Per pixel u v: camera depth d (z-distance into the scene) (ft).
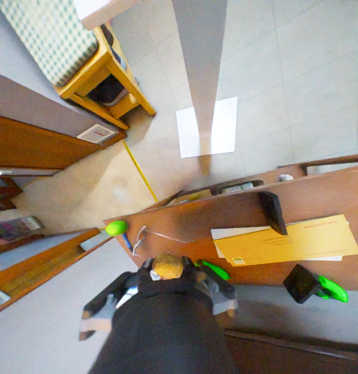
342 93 1.981
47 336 0.980
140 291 0.333
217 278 0.386
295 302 0.758
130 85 1.907
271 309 0.756
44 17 1.287
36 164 3.405
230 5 1.885
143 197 3.954
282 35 1.883
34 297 1.544
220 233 0.743
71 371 0.722
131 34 2.320
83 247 6.425
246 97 2.293
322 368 0.439
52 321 1.110
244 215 0.672
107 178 3.992
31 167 3.476
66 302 1.301
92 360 0.747
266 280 0.838
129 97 2.333
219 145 2.720
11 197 6.045
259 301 0.817
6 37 1.425
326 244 0.599
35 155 2.939
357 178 0.482
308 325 0.644
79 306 1.198
